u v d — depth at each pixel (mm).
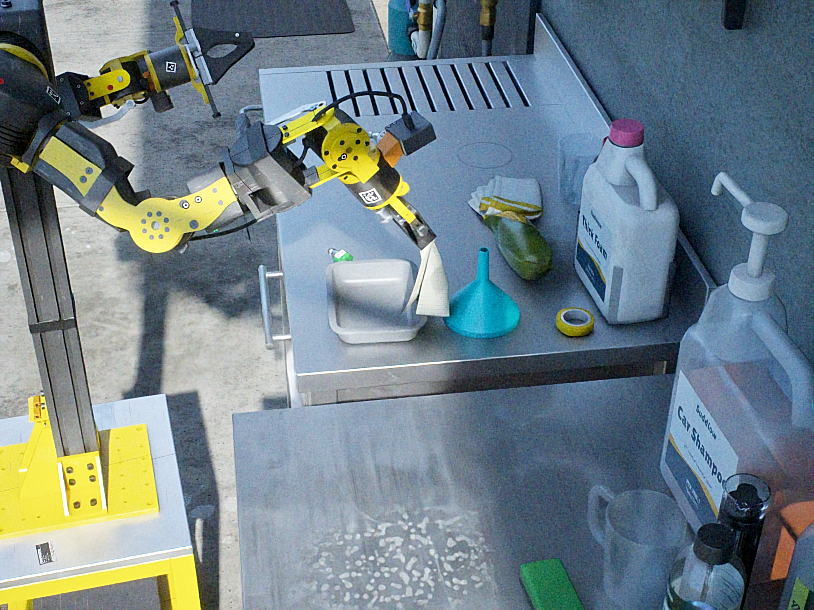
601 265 1561
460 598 1198
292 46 4457
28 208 1584
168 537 1794
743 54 1386
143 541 1787
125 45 4457
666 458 1311
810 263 1267
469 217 1793
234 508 2513
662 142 1691
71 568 1743
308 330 1561
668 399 1453
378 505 1303
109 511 1823
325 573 1223
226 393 2819
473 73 2259
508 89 2154
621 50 1814
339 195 1843
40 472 1825
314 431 1401
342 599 1196
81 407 1790
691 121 1564
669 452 1301
